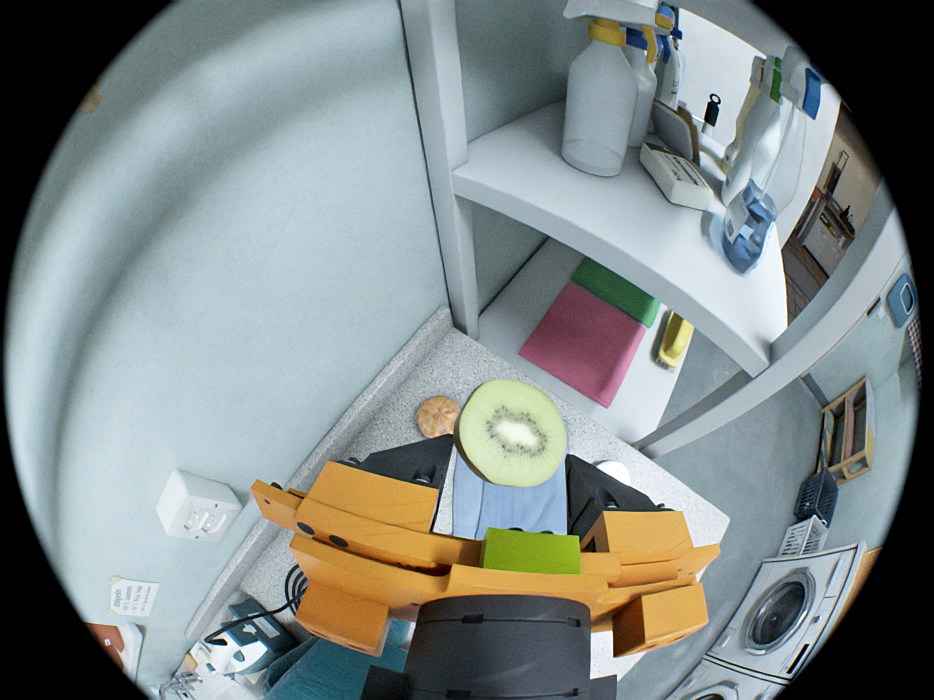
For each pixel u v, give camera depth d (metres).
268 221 0.194
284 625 0.322
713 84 0.536
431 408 0.433
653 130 0.327
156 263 0.125
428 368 0.504
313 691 0.161
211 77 0.073
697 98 0.666
